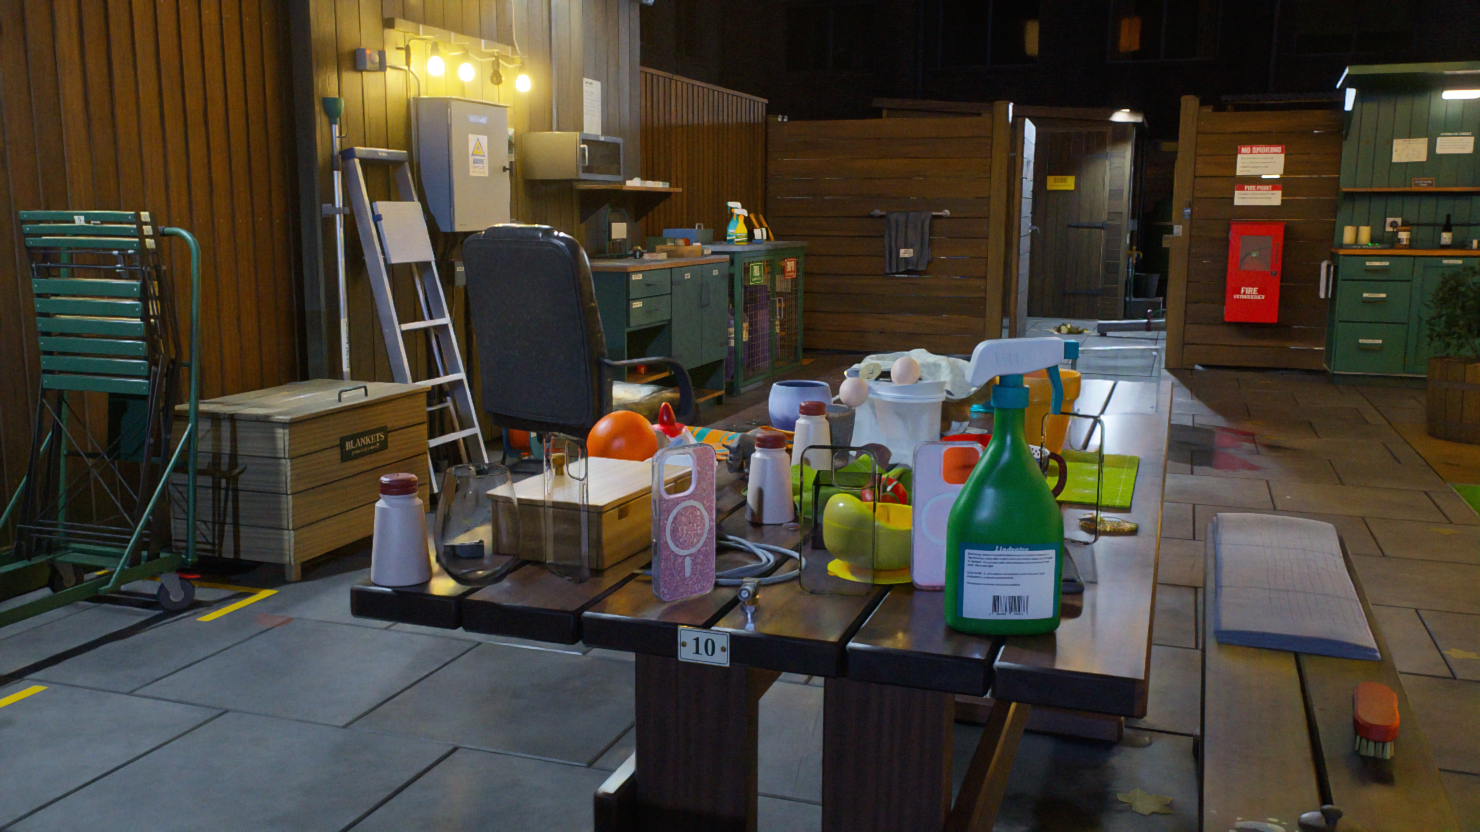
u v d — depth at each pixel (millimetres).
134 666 3209
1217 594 2299
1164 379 8801
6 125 3660
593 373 3787
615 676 3148
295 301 4872
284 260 4808
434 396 5532
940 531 1296
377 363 5171
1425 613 3702
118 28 4018
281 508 3871
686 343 6834
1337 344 8498
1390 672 1953
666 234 7929
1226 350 9256
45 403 3651
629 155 7372
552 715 2906
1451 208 8577
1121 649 1126
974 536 1144
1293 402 7774
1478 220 8537
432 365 5508
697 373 7539
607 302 6124
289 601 3735
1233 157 9051
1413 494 5263
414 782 2568
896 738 1401
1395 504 5078
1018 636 1158
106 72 3989
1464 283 6458
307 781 2570
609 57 7047
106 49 3986
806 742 2768
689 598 1263
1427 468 5795
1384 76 8298
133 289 3483
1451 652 3371
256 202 4642
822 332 10227
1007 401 1135
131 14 4069
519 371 3972
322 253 4805
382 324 4877
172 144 4251
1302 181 8931
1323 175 8889
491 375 4050
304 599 3754
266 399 4148
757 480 1563
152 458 3673
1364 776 1593
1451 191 8562
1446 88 8274
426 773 2609
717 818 1489
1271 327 9135
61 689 3056
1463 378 6372
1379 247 8492
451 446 5735
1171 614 3668
